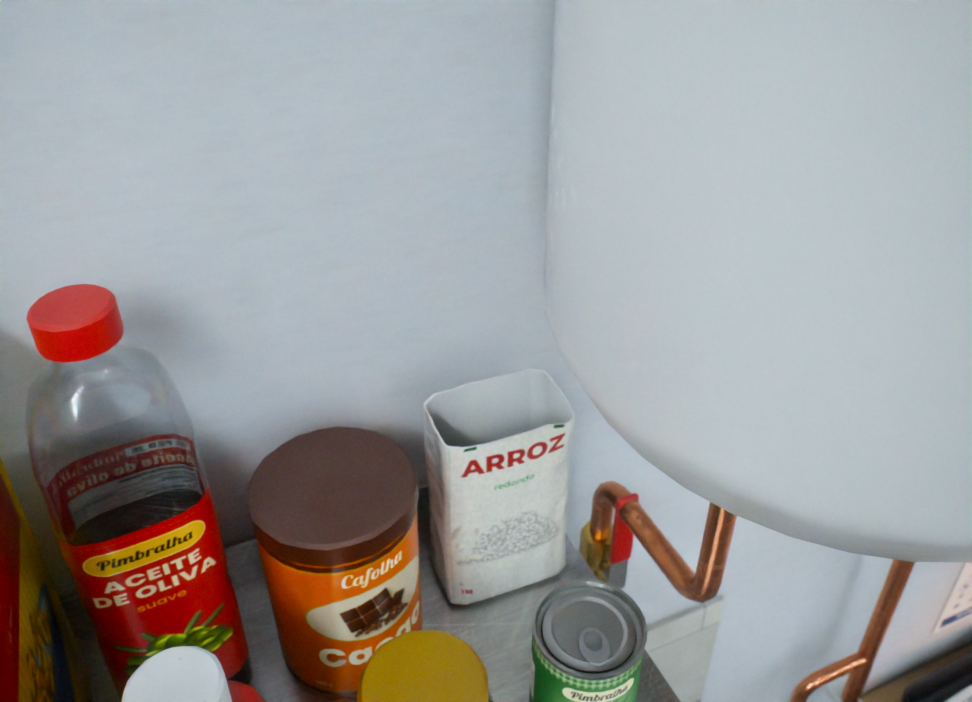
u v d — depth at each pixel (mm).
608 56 346
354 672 568
